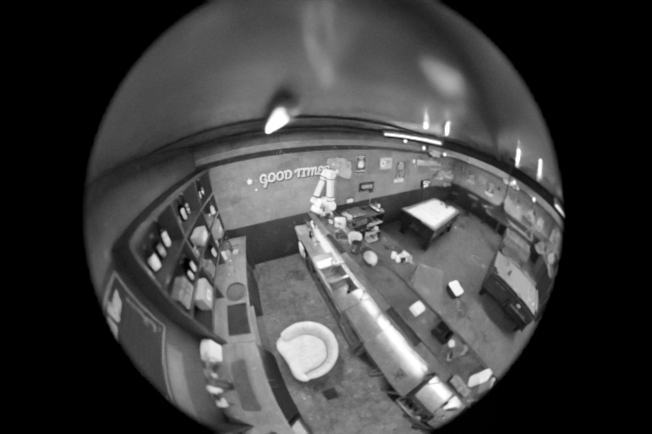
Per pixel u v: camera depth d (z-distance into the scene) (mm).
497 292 1267
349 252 2079
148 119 158
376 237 3866
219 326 1113
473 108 226
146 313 306
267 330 1880
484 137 478
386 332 1242
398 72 223
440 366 555
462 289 2002
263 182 2505
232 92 319
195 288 913
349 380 1172
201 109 360
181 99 197
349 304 1629
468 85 114
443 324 899
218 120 667
